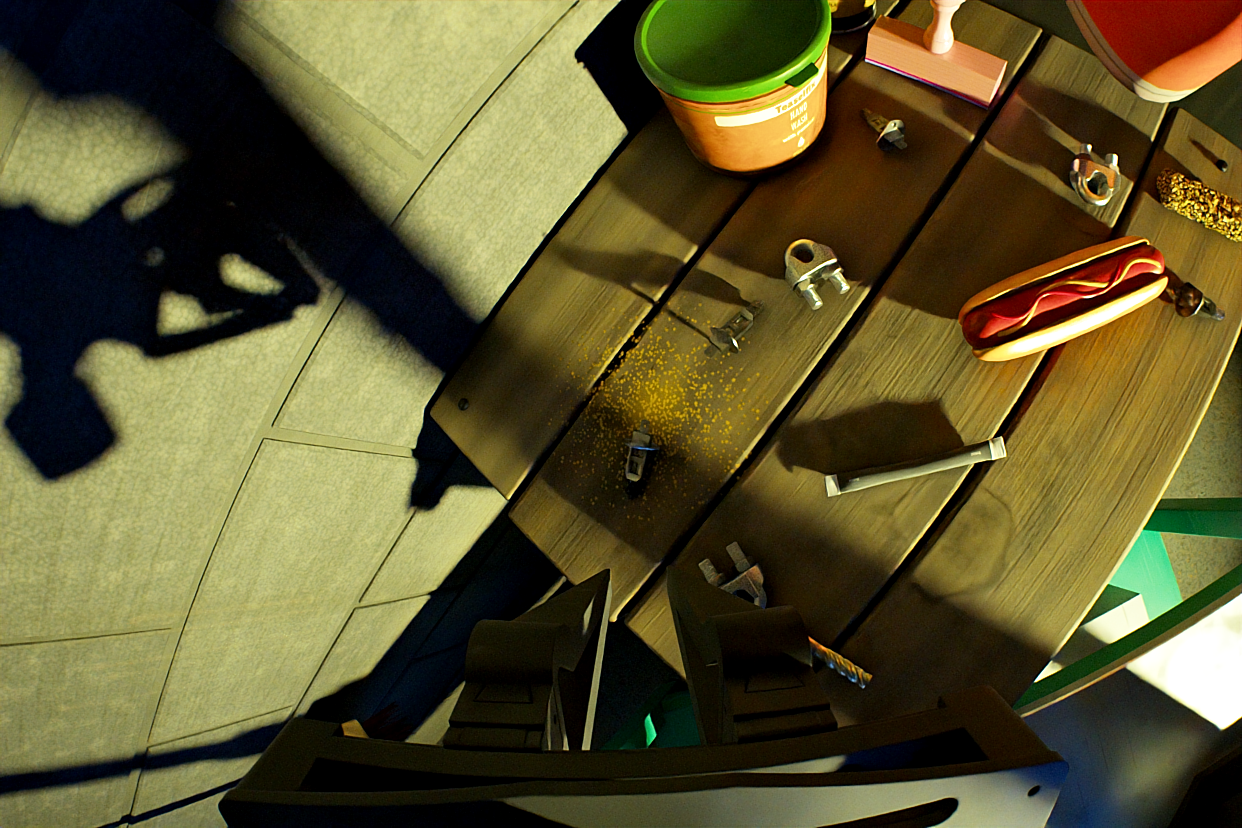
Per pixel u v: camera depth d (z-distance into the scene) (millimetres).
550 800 58
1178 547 688
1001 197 288
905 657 266
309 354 292
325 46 186
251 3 148
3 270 121
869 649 273
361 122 230
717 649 103
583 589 150
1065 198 273
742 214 344
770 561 301
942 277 294
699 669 137
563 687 133
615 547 333
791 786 59
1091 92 273
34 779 213
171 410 225
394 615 567
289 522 350
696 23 268
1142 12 172
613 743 674
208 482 269
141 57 127
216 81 158
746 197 353
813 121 303
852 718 268
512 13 246
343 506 392
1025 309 247
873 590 279
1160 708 282
